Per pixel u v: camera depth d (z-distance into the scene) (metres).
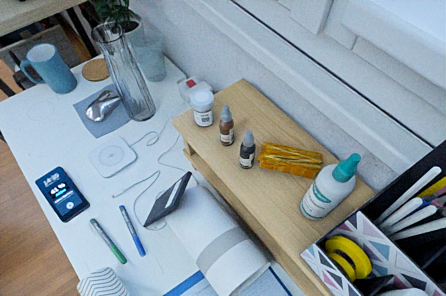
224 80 0.574
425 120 0.281
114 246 0.499
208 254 0.387
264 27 0.385
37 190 0.565
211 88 0.583
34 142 0.618
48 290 1.218
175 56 0.712
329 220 0.363
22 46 1.153
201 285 0.471
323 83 0.333
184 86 0.632
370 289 0.277
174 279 0.484
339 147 0.408
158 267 0.493
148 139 0.618
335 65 0.331
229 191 0.485
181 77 0.702
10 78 1.803
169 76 0.704
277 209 0.371
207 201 0.430
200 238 0.398
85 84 0.695
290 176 0.393
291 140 0.420
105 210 0.543
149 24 0.725
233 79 0.541
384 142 0.296
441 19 0.189
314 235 0.354
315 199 0.312
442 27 0.191
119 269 0.493
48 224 1.354
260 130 0.429
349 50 0.304
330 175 0.281
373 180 0.391
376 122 0.306
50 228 1.345
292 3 0.293
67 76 0.653
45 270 1.256
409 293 0.227
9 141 0.620
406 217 0.238
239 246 0.385
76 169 0.586
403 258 0.244
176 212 0.426
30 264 1.269
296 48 0.361
